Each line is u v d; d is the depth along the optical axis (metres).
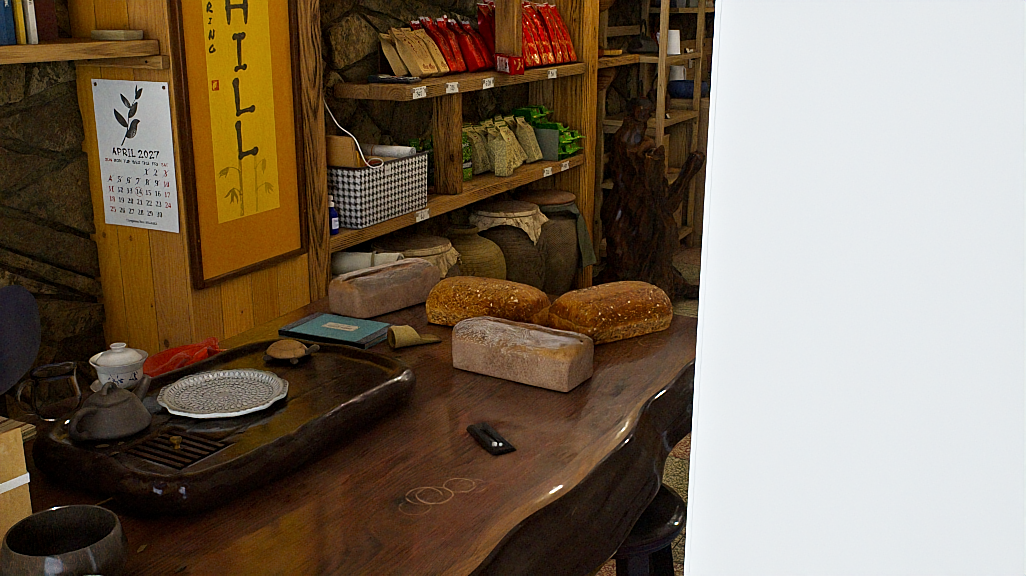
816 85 0.791
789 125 0.807
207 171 2.447
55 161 2.442
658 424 1.707
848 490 0.859
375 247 3.473
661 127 5.296
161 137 2.378
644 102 5.465
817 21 0.779
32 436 1.562
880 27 0.761
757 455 0.886
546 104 4.631
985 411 0.796
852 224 0.805
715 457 0.904
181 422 1.514
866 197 0.795
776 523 0.894
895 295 0.804
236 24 2.474
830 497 0.867
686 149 5.984
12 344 2.182
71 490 1.399
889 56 0.763
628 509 1.476
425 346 1.986
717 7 0.814
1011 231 0.757
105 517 1.205
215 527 1.302
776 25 0.793
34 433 1.563
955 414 0.806
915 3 0.747
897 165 0.780
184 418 1.528
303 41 2.716
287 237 2.751
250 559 1.228
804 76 0.793
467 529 1.299
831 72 0.784
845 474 0.857
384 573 1.199
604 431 1.596
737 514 0.908
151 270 2.501
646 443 1.625
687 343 2.008
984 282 0.773
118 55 2.211
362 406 1.570
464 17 4.062
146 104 2.374
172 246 2.451
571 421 1.634
